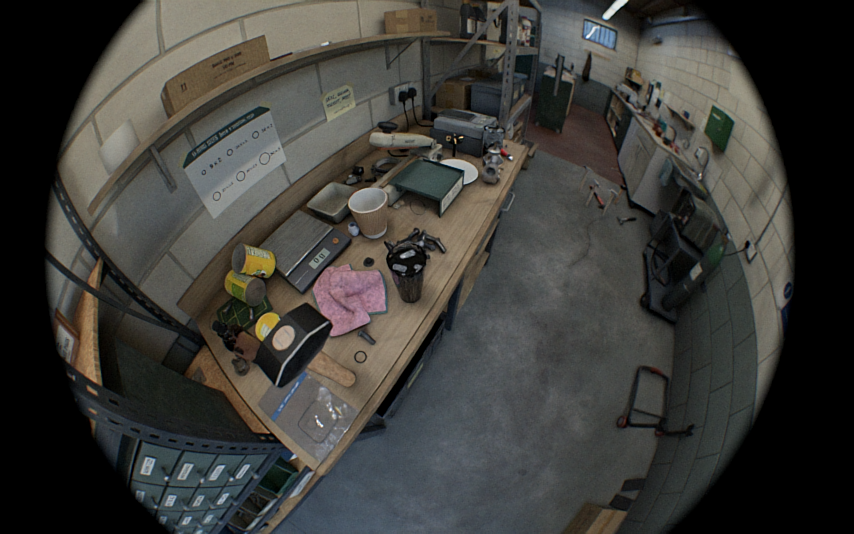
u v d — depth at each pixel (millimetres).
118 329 233
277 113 554
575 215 1998
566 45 3598
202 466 170
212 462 200
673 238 1577
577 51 3549
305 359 250
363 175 871
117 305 175
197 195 438
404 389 984
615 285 1509
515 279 1610
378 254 638
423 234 631
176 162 343
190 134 348
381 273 567
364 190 639
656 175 1626
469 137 879
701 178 1034
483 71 1269
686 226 975
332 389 426
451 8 904
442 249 624
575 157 2720
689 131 1205
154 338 367
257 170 586
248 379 420
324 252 615
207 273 517
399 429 1057
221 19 220
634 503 390
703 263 795
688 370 773
